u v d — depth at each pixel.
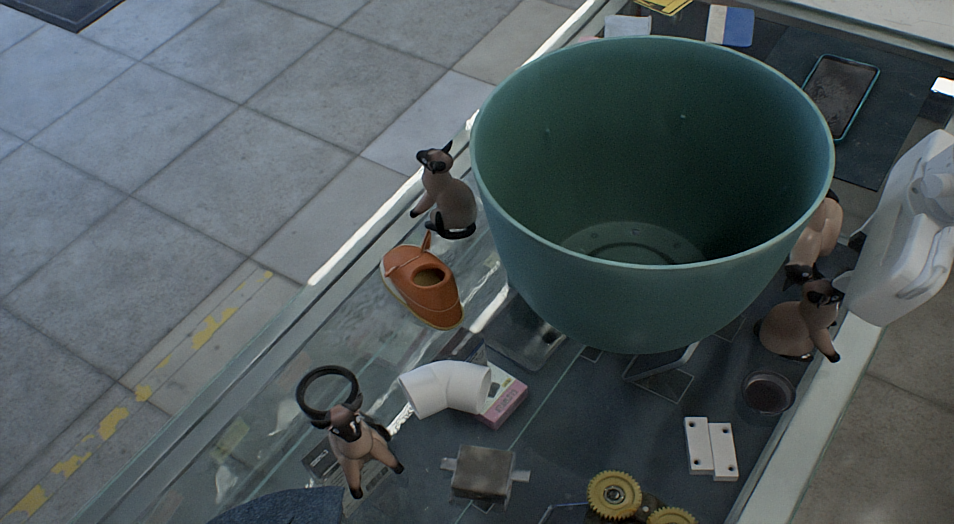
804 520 1.653
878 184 0.966
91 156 2.452
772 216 0.818
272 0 2.878
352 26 2.755
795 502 0.754
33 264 2.208
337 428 0.700
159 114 2.548
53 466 1.839
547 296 0.733
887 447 1.735
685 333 0.740
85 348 2.029
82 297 2.127
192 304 2.089
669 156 0.903
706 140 0.866
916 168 0.727
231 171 2.373
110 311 2.094
